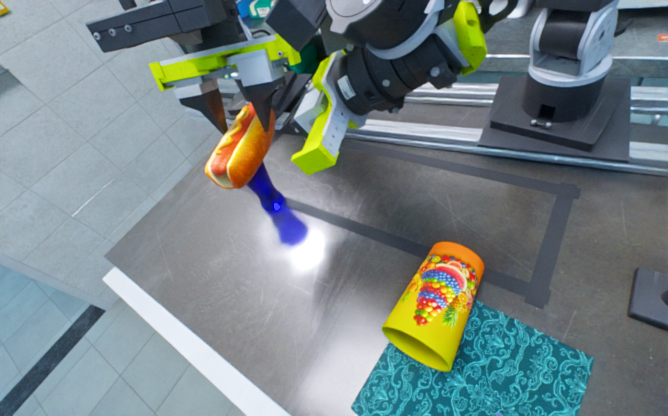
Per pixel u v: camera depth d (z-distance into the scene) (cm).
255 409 39.2
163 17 26.6
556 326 35.5
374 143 62.6
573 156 44.4
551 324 35.8
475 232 45.1
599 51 39.5
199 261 56.3
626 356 32.3
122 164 160.7
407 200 51.9
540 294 37.9
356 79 26.3
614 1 35.9
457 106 62.4
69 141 140.6
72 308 181.6
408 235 47.8
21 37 120.4
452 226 46.7
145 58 157.0
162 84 40.1
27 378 160.5
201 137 193.3
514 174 49.2
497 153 51.6
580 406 31.0
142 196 173.1
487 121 52.6
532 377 33.3
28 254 138.9
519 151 47.8
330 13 20.5
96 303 167.3
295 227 55.0
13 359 170.6
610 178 44.5
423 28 20.3
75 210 149.0
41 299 193.4
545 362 33.7
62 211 145.0
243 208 61.6
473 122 58.5
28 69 124.1
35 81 126.7
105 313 172.4
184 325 49.7
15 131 125.6
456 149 54.9
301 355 41.4
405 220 49.6
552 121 46.6
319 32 109.1
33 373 161.3
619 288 36.1
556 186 46.0
